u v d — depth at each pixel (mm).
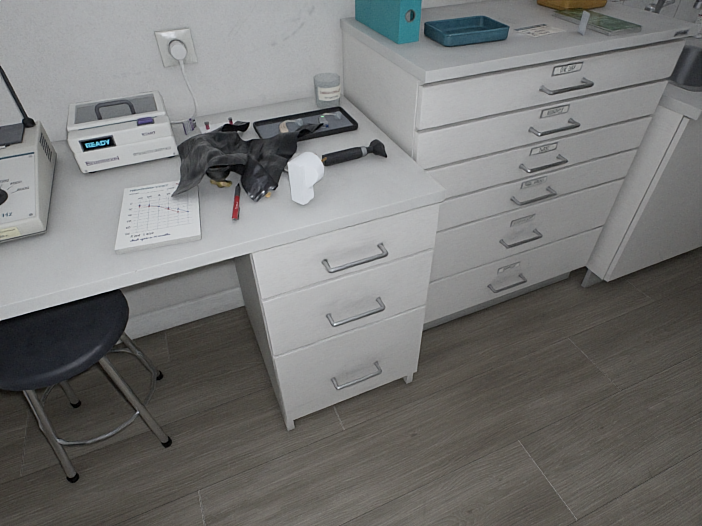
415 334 1259
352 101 1316
